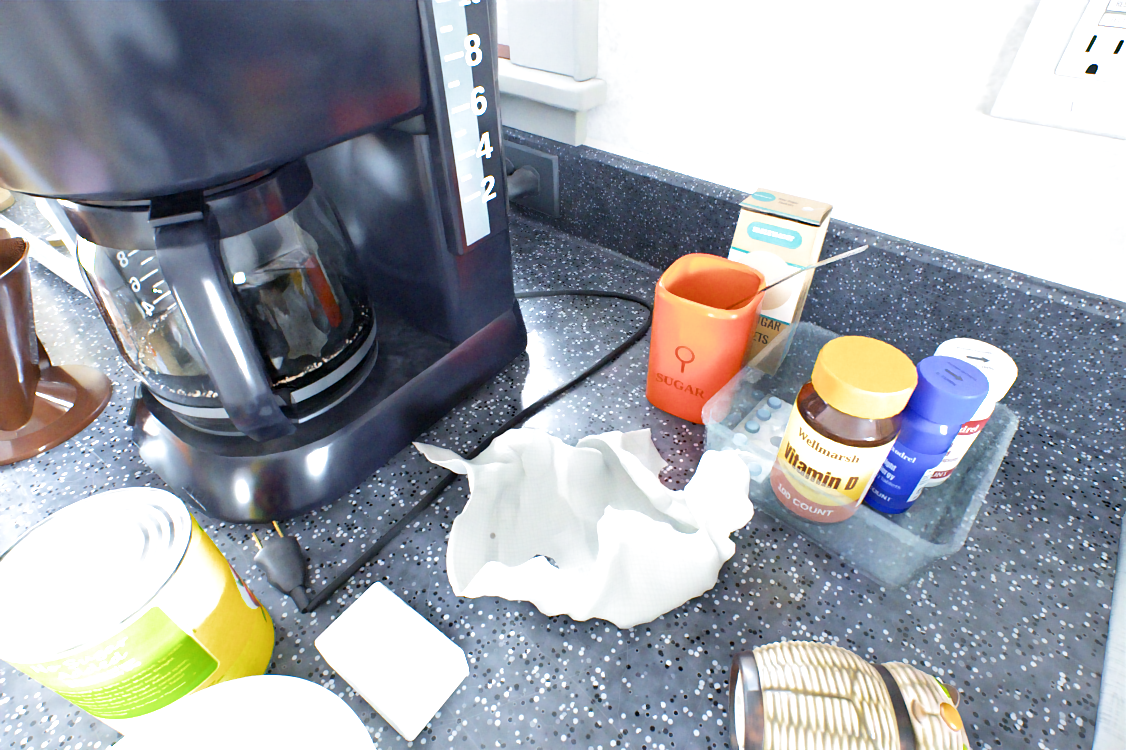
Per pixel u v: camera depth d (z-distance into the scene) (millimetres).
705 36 458
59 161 217
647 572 310
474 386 440
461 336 425
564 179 609
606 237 613
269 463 343
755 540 353
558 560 342
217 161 240
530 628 312
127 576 227
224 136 237
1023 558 342
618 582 308
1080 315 375
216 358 262
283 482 347
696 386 403
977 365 322
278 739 237
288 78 247
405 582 333
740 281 409
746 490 345
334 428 360
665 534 297
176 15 206
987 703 282
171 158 229
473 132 340
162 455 367
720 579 333
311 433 357
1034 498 375
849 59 402
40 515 369
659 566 310
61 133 210
